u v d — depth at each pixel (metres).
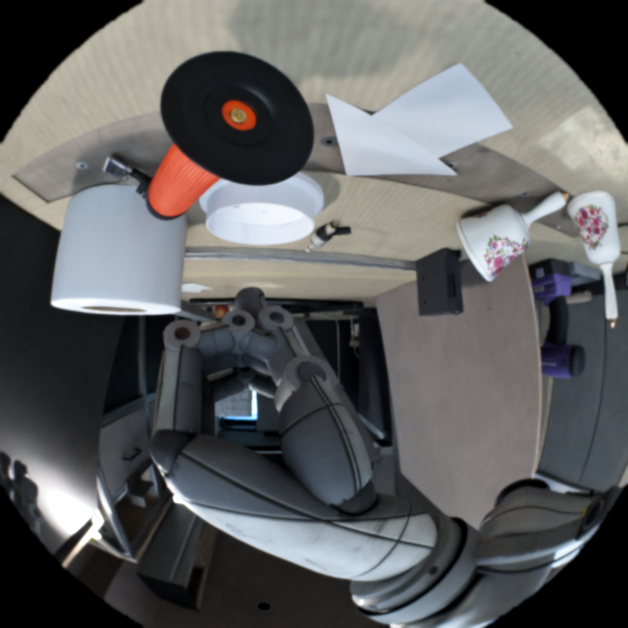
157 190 0.144
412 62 0.087
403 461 0.855
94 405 0.434
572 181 0.142
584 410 0.463
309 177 0.213
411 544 0.066
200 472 0.070
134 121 0.117
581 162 0.111
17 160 0.078
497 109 0.102
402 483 0.891
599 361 0.435
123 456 0.663
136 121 0.118
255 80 0.093
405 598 0.053
